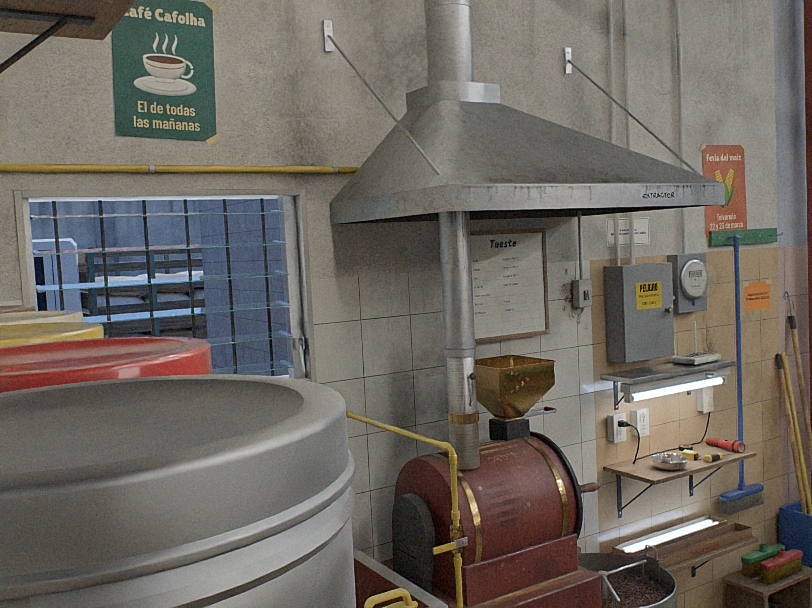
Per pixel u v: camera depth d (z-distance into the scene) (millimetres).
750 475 3933
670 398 3614
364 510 2811
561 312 3259
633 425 3472
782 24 3958
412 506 2451
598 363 3375
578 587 2499
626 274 3298
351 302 2758
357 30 2737
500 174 2238
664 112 3535
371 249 2792
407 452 2896
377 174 2524
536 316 3165
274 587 130
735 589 3763
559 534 2554
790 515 3962
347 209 2584
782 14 3955
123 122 2346
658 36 3500
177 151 2433
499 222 3079
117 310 8395
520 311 3122
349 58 2724
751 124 3851
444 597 2442
